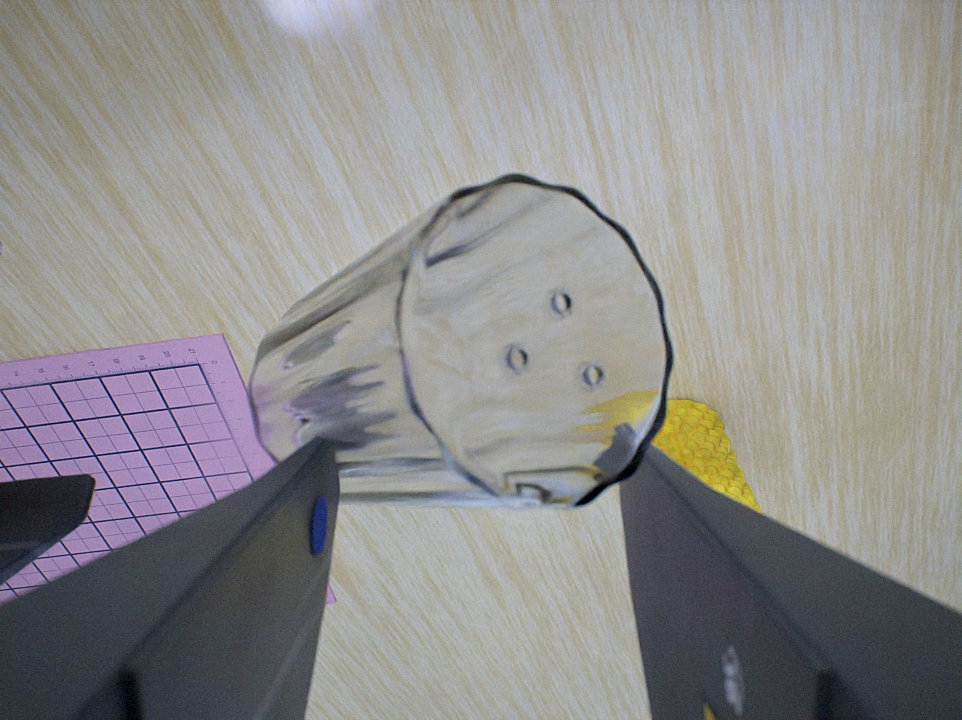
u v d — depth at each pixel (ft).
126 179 1.008
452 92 0.956
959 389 1.312
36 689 0.187
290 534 0.329
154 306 1.134
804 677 0.208
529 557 1.550
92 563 0.255
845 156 1.033
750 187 1.056
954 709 0.182
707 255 1.121
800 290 1.168
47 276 1.094
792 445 1.380
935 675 0.196
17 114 0.949
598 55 0.936
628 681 1.875
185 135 0.975
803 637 0.215
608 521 1.490
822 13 0.916
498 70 0.941
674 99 0.974
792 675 0.215
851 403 1.321
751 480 1.434
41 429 1.265
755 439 1.366
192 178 1.012
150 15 0.885
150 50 0.909
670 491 0.333
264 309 1.146
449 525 1.477
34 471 1.325
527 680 1.850
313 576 0.367
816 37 0.934
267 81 0.937
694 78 0.958
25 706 0.181
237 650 0.270
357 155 1.002
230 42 0.907
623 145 1.009
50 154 0.983
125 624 0.217
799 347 1.238
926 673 0.197
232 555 0.266
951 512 1.520
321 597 0.383
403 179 1.026
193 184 1.017
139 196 1.024
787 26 0.924
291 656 0.334
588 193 1.051
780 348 1.237
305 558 0.353
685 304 1.175
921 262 1.146
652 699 0.356
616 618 1.701
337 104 0.959
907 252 1.133
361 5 0.888
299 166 1.008
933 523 1.539
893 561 1.614
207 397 1.238
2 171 0.994
